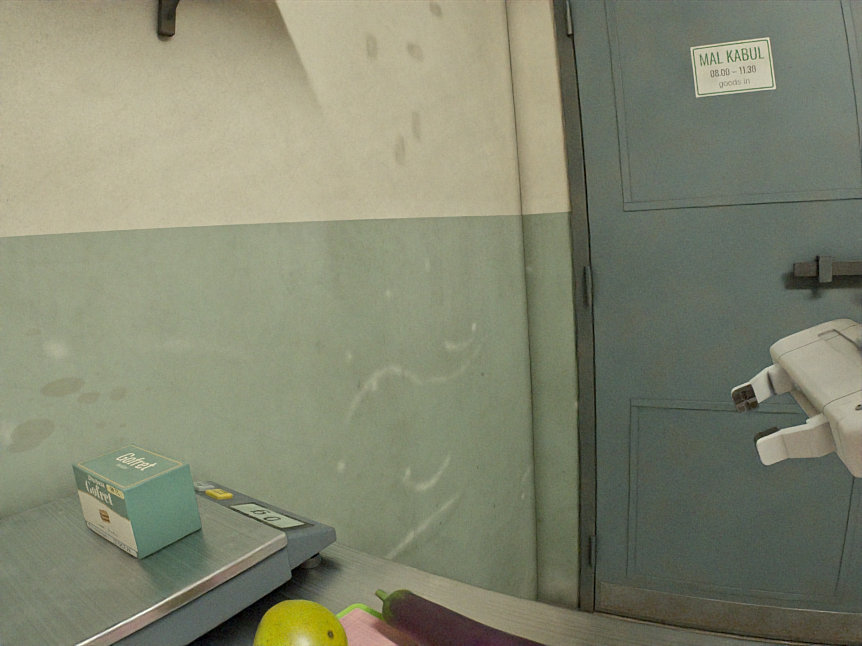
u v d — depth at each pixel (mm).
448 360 1214
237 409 730
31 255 496
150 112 624
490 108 1428
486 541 1344
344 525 901
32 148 496
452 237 1244
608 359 1465
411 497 1074
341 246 931
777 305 1230
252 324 762
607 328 1461
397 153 1075
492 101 1440
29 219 495
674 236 1351
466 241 1298
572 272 1510
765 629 1259
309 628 319
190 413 663
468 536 1266
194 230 683
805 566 1206
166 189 646
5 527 407
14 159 479
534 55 1511
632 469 1446
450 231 1237
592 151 1443
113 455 453
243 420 737
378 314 1011
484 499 1340
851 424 258
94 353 556
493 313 1405
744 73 1222
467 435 1276
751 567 1283
